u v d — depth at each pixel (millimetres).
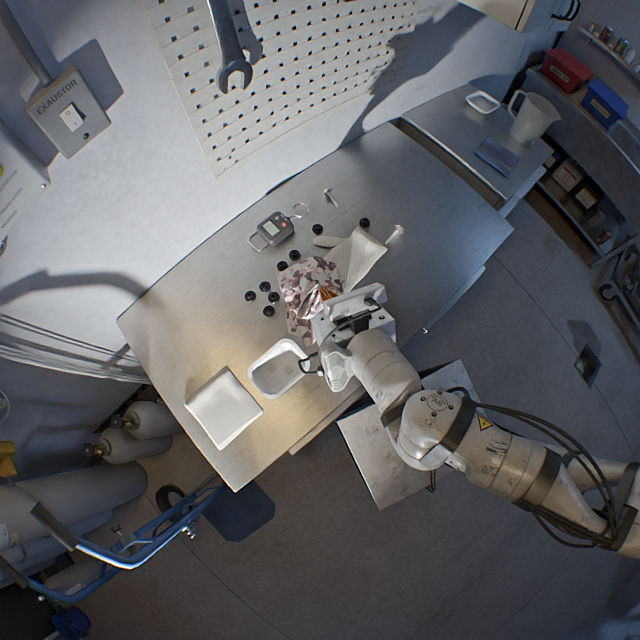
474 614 1232
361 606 1297
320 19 420
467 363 1646
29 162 269
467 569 1335
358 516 1450
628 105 993
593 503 1375
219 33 310
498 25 736
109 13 208
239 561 1377
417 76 820
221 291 802
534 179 964
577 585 1192
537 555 1318
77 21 182
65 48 206
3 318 442
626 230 1680
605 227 1677
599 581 1162
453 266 817
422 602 1289
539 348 1660
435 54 754
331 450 1542
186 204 677
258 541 1413
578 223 1672
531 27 403
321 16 413
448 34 682
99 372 838
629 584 1066
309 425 719
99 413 1093
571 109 1131
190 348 765
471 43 784
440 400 314
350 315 451
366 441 859
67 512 799
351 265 808
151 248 700
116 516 1416
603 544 165
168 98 417
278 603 1306
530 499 233
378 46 570
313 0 368
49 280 502
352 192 876
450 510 1443
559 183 1739
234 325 779
